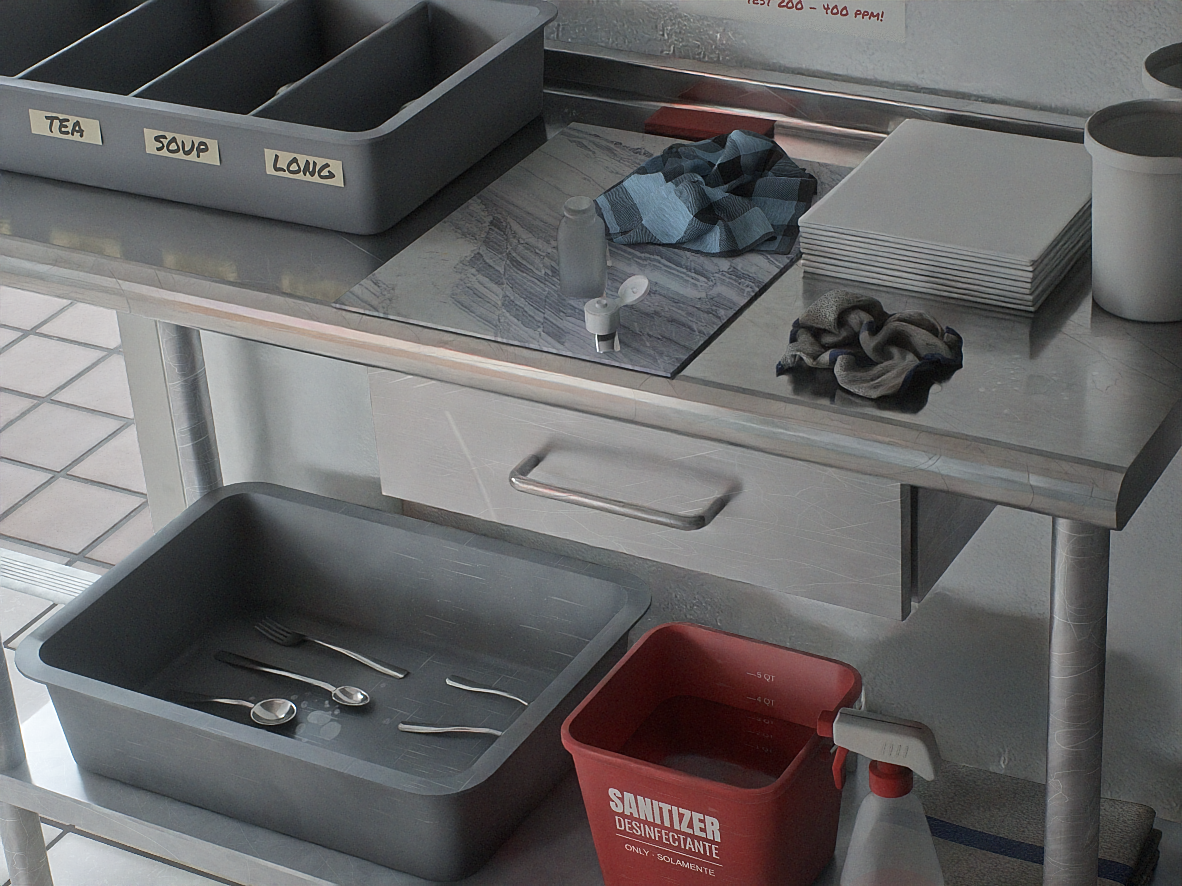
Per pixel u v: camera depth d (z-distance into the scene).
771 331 1.983
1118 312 1.963
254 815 2.503
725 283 2.048
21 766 2.622
